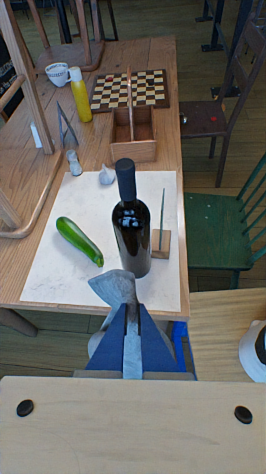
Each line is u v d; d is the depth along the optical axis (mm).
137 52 1466
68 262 647
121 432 84
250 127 2152
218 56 3086
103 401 95
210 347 657
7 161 897
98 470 73
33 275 634
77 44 1571
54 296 594
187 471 73
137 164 858
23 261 666
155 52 1438
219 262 927
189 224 1044
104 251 656
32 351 1233
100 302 574
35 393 99
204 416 89
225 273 1377
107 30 4138
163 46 1480
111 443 80
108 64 1403
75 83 934
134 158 845
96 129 1016
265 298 719
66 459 76
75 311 593
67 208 763
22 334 1288
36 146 976
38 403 94
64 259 654
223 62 2970
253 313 698
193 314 712
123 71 1327
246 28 1273
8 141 1029
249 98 2433
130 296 201
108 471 73
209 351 652
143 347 149
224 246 965
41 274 634
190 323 699
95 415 90
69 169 879
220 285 1339
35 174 837
